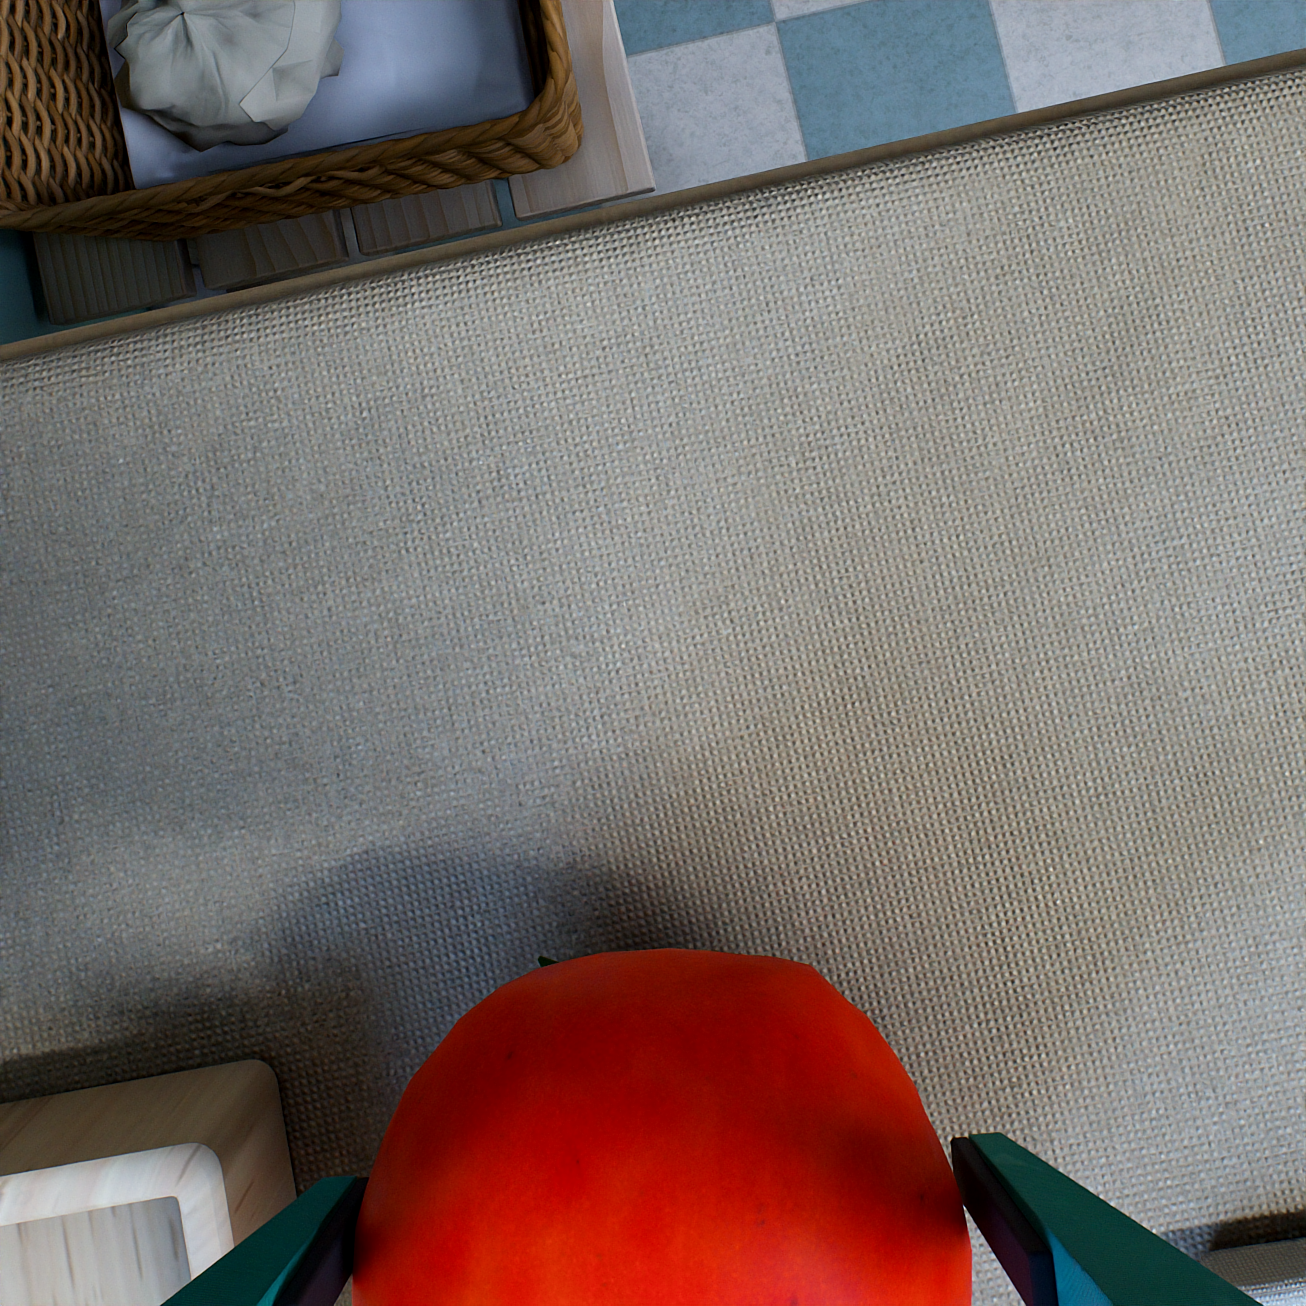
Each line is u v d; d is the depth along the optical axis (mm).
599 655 163
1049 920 159
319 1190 134
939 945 159
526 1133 116
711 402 164
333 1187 135
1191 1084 157
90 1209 142
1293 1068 157
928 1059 158
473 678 163
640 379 164
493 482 164
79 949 163
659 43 1060
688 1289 109
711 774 161
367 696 163
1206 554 161
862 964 159
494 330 165
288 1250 117
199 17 651
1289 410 162
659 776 162
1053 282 164
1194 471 162
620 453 164
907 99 1051
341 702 163
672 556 163
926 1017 159
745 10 1059
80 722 164
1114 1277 100
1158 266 163
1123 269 163
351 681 163
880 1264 114
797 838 161
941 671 161
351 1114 160
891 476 163
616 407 164
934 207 165
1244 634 160
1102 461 162
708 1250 110
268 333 167
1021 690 161
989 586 162
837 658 162
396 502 165
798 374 164
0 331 742
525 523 164
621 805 161
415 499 165
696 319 165
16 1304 156
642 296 165
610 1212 111
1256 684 160
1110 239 164
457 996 161
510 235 187
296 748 163
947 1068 158
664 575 163
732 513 163
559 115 639
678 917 160
